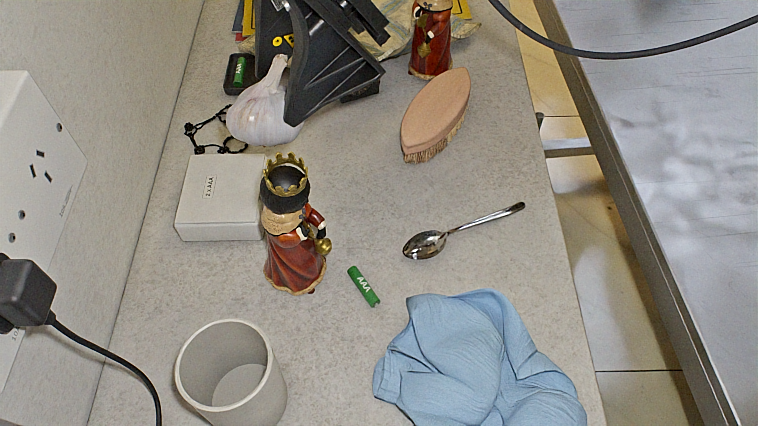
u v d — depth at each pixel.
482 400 0.424
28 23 0.399
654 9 0.752
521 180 0.597
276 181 0.414
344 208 0.580
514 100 0.666
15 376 0.378
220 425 0.415
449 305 0.491
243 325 0.421
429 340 0.475
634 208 0.592
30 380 0.394
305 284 0.515
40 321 0.307
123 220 0.538
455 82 0.626
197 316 0.513
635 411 1.242
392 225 0.567
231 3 0.781
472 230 0.562
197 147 0.626
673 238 0.547
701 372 0.497
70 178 0.387
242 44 0.708
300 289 0.518
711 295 0.512
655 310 1.378
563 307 0.513
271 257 0.495
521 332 0.471
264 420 0.431
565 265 0.538
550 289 0.524
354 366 0.485
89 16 0.483
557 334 0.499
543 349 0.491
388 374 0.475
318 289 0.527
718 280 0.521
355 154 0.621
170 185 0.600
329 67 0.384
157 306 0.520
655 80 0.674
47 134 0.361
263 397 0.402
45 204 0.358
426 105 0.606
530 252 0.547
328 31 0.362
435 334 0.478
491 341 0.455
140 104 0.581
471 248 0.550
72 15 0.456
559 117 1.752
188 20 0.730
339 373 0.481
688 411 1.240
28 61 0.398
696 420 1.229
